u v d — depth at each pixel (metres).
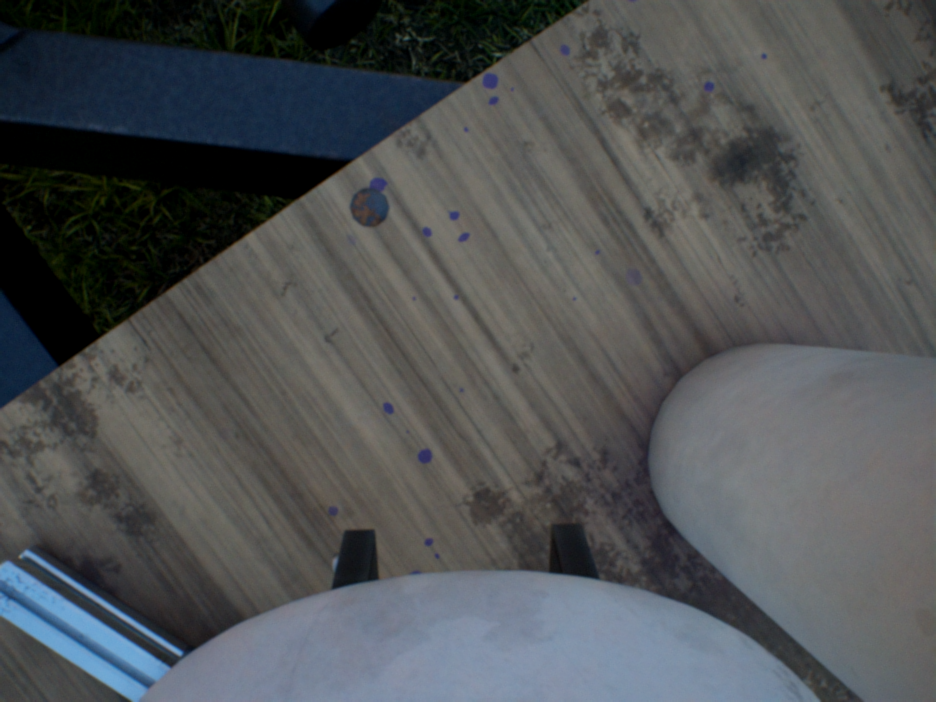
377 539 0.271
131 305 0.819
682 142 0.265
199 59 0.335
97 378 0.262
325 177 0.388
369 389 0.267
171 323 0.262
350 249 0.263
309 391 0.266
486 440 0.270
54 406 0.262
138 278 0.821
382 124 0.341
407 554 0.272
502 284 0.266
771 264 0.270
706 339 0.271
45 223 0.814
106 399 0.262
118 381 0.262
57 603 0.247
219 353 0.263
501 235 0.265
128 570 0.267
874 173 0.269
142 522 0.266
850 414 0.160
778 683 0.055
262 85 0.337
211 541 0.268
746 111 0.265
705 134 0.265
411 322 0.265
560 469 0.272
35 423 0.262
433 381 0.267
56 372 0.261
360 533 0.090
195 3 0.804
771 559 0.169
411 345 0.266
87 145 0.372
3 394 0.405
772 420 0.187
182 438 0.265
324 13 0.403
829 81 0.266
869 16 0.265
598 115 0.263
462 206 0.263
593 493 0.273
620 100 0.263
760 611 0.280
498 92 0.261
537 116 0.262
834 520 0.144
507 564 0.274
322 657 0.051
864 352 0.201
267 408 0.265
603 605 0.057
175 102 0.336
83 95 0.333
